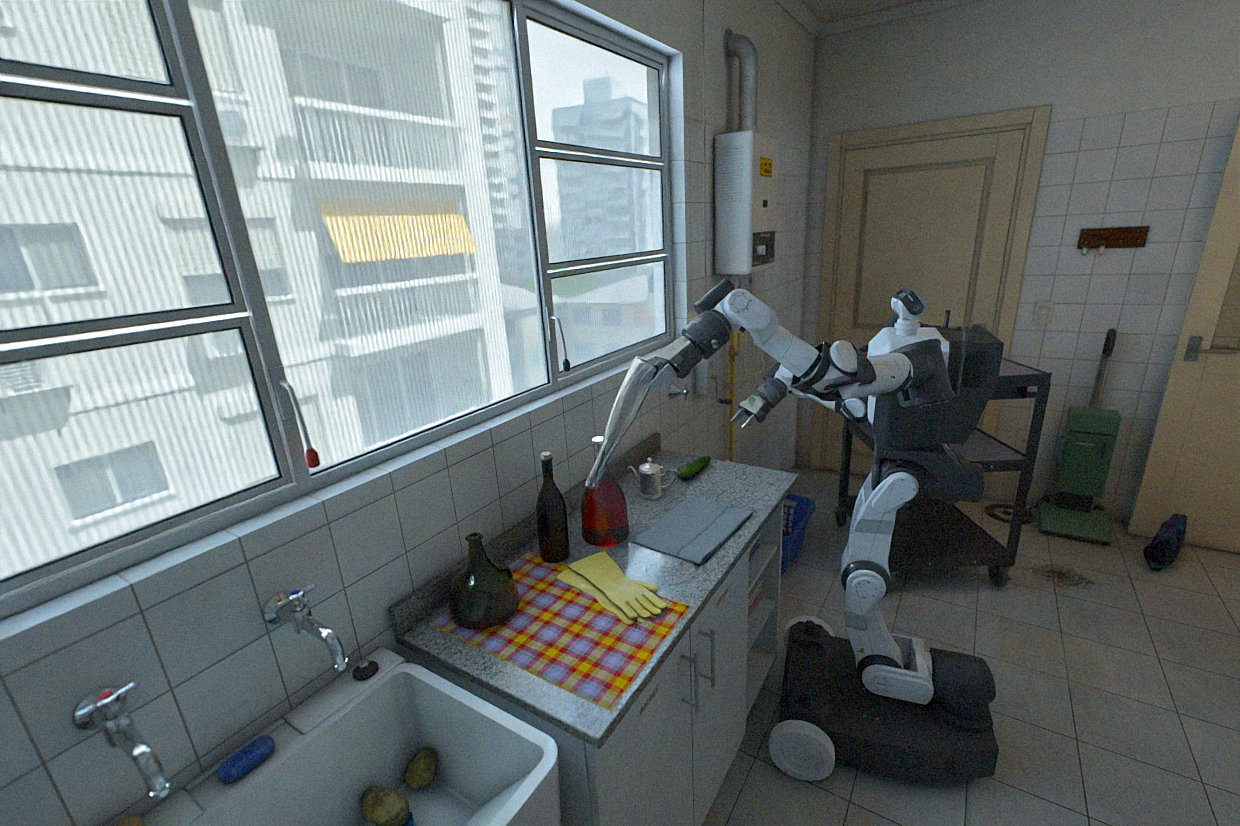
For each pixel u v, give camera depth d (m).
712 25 2.190
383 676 1.161
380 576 1.223
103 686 0.841
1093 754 1.855
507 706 1.123
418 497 1.282
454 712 1.110
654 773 1.265
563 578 1.425
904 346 1.359
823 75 3.317
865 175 3.367
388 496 1.214
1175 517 2.831
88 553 0.859
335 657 0.959
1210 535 2.868
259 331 1.012
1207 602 2.515
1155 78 2.624
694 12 2.061
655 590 1.347
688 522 1.658
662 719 1.265
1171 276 2.789
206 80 0.902
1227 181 2.482
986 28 2.880
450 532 1.377
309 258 1.083
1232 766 1.797
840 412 1.919
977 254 3.190
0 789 0.764
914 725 1.794
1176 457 2.846
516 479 1.557
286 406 1.062
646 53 1.937
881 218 3.377
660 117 2.085
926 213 3.250
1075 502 3.138
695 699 1.323
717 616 1.491
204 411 0.968
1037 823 1.659
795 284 3.571
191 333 0.933
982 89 2.957
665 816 1.354
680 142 2.122
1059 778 1.784
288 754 0.997
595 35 1.704
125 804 0.885
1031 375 2.311
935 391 1.321
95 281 0.834
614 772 1.097
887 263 3.431
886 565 1.737
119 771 0.872
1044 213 2.971
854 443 3.864
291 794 1.005
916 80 3.092
